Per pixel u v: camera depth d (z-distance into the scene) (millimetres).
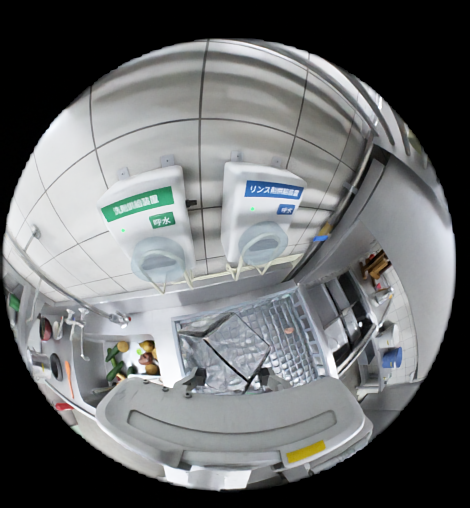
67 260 154
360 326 522
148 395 52
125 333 388
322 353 322
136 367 499
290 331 433
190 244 186
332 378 60
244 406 55
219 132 110
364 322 541
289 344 419
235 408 54
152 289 373
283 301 543
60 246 118
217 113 85
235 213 160
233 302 528
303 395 54
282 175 129
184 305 499
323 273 586
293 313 496
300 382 319
